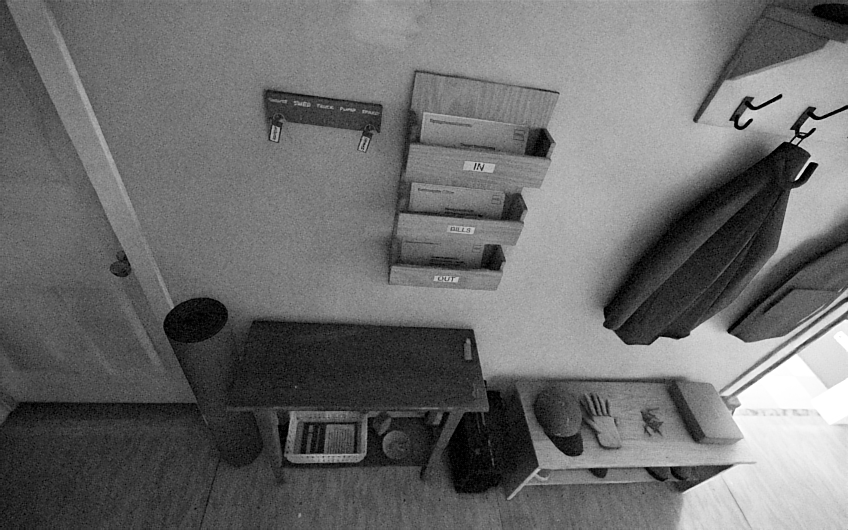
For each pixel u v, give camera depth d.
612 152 0.984
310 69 0.800
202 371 1.175
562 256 1.227
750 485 2.013
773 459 2.141
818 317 1.574
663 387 1.811
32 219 1.093
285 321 1.347
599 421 1.606
